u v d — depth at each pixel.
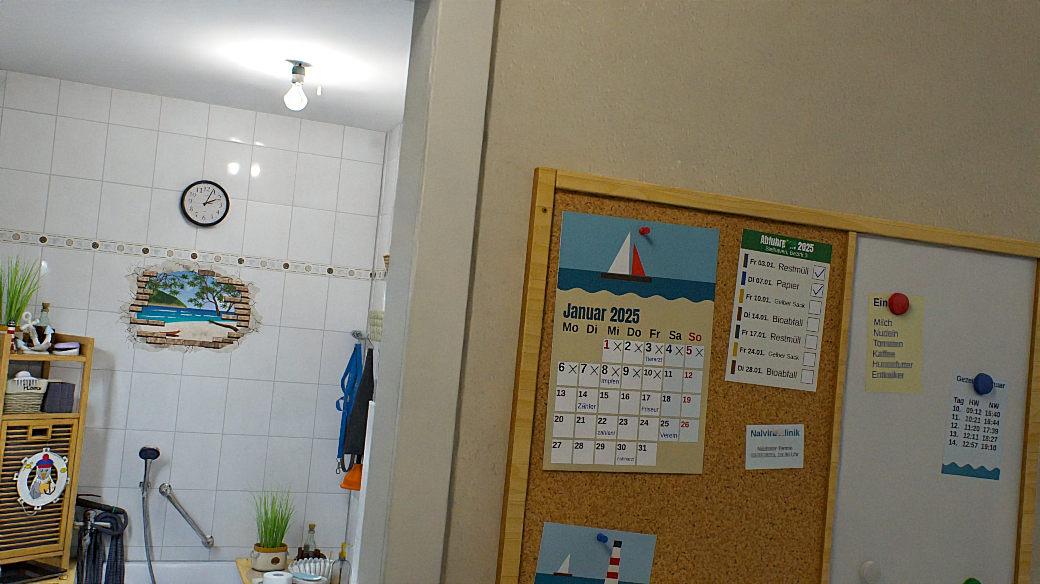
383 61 3.563
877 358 1.350
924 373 1.378
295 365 4.765
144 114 4.536
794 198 1.319
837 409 1.318
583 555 1.198
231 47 3.577
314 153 4.798
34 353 4.071
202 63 3.863
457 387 1.142
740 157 1.291
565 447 1.189
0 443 3.925
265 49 3.558
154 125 4.550
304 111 4.606
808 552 1.310
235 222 4.671
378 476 1.179
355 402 4.428
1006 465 1.427
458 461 1.159
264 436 4.716
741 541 1.275
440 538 1.135
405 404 1.121
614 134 1.229
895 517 1.360
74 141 4.436
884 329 1.354
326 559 4.361
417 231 1.128
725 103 1.283
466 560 1.162
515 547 1.162
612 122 1.228
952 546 1.393
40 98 4.391
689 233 1.248
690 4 1.266
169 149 4.572
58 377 4.413
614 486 1.214
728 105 1.285
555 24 1.202
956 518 1.396
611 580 1.210
